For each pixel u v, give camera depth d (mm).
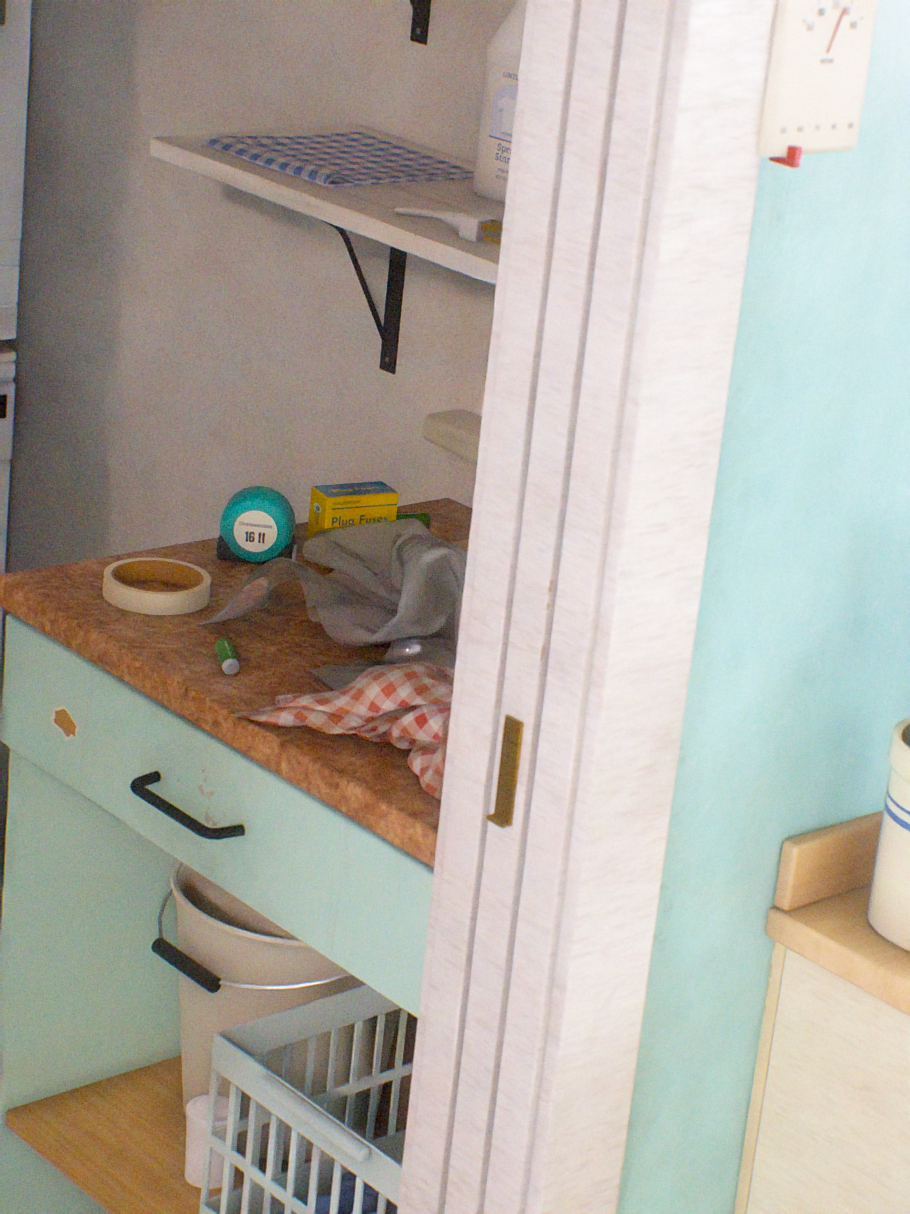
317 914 2262
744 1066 2213
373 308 2891
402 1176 2194
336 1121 2365
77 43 3271
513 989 2048
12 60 3250
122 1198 2607
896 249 2014
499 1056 2081
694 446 1916
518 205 1918
